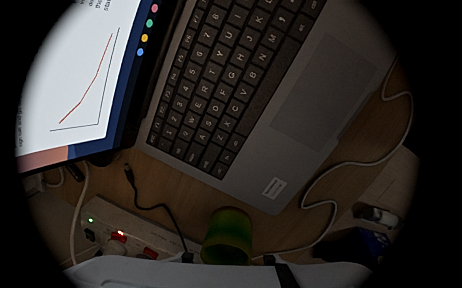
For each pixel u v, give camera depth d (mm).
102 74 137
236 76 174
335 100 168
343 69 157
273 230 265
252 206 254
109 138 183
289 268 115
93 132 162
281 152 198
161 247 262
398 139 185
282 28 152
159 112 201
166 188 266
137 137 221
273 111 183
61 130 133
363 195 1000
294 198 238
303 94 172
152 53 167
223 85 179
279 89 174
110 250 260
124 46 139
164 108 199
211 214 270
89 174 270
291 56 159
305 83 168
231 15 154
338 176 216
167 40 167
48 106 114
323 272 105
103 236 275
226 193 231
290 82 170
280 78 168
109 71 141
